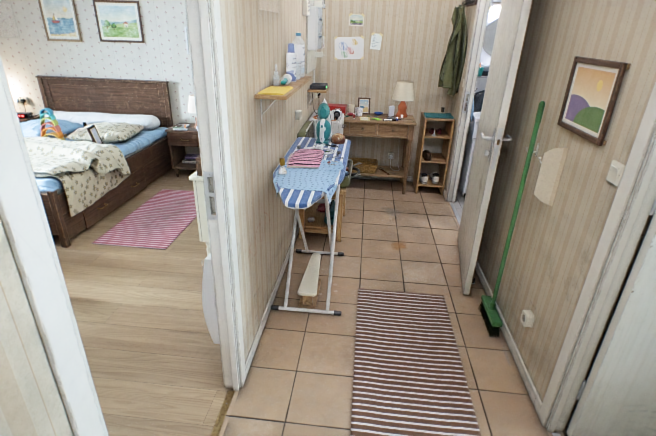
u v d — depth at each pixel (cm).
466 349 226.2
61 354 71.7
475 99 405.1
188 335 230.0
